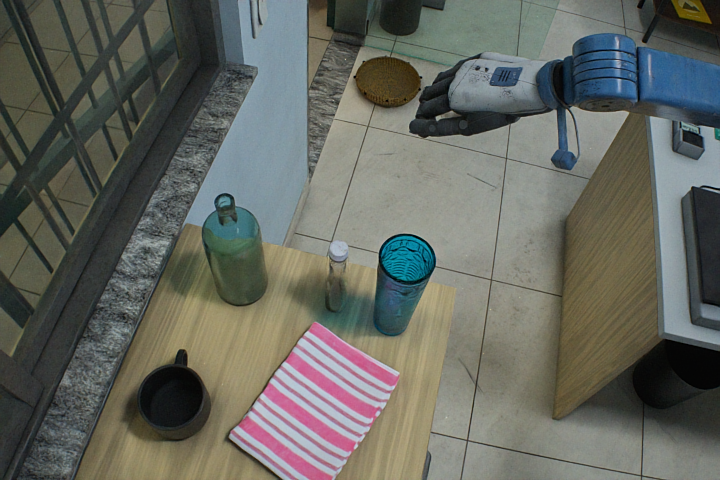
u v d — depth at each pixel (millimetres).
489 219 2280
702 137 1520
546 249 2224
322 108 2534
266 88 1399
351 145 2432
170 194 1005
